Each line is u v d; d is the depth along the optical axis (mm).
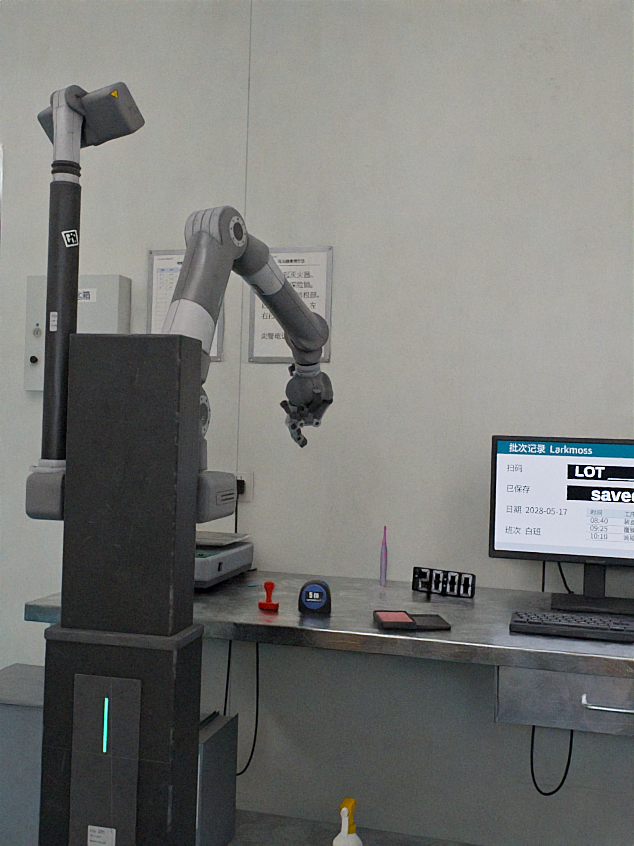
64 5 2755
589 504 2143
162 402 1413
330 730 2501
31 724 2311
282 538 2546
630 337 2316
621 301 2323
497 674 1768
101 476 1434
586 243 2348
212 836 2164
